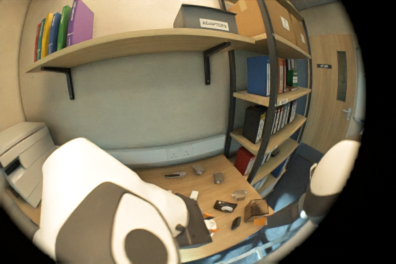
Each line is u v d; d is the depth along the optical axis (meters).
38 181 0.200
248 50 0.535
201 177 0.495
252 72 0.456
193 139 0.624
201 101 0.589
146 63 0.519
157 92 0.550
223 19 0.328
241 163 0.520
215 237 0.152
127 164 0.599
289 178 0.635
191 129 0.610
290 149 0.487
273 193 0.600
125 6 0.448
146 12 0.471
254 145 0.427
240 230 0.143
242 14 0.394
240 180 0.400
